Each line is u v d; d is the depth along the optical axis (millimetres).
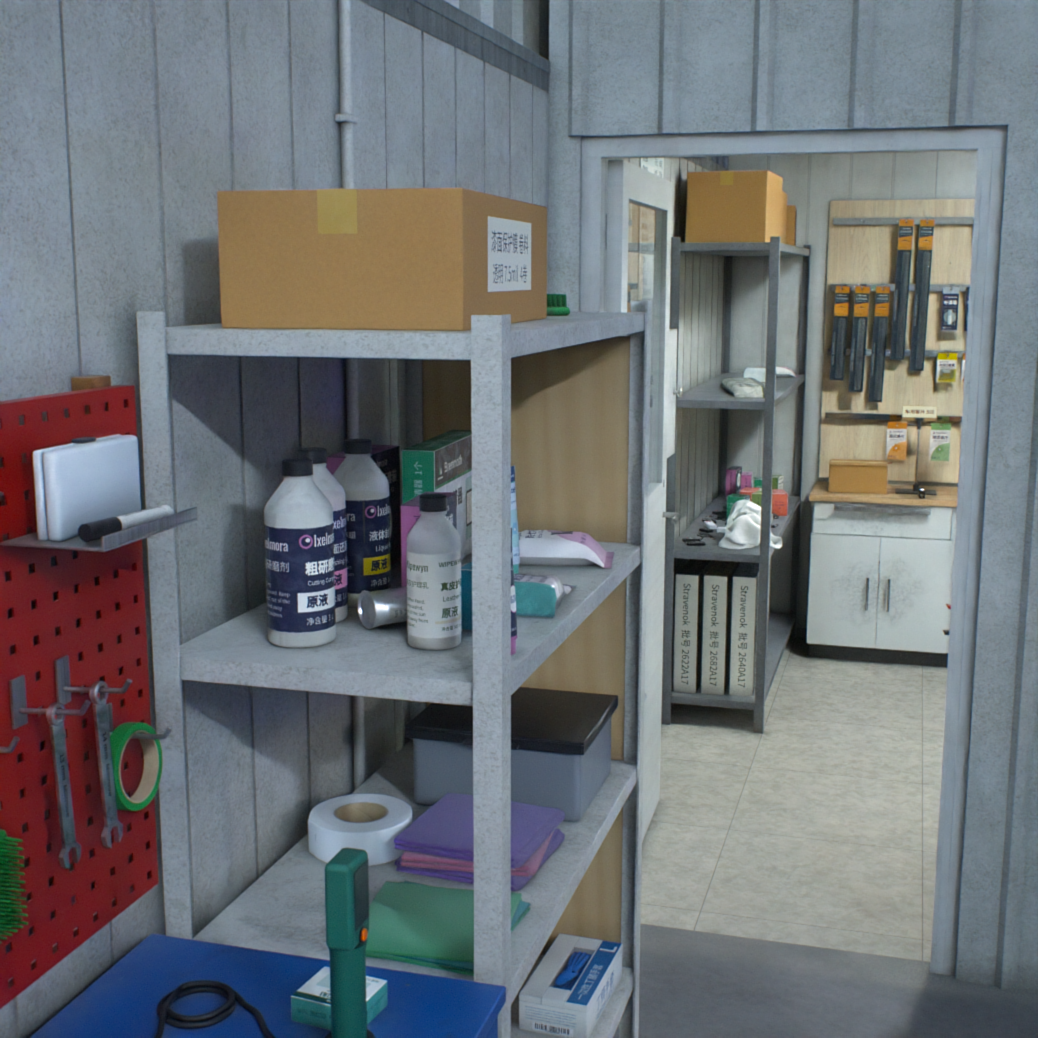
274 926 1847
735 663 5427
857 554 6227
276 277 1613
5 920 1304
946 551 6116
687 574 5407
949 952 3502
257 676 1665
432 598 1705
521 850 1967
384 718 2525
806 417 6602
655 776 4540
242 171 1896
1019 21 3077
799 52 3217
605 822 2207
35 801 1431
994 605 3307
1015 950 3424
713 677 5449
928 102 3158
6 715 1378
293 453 2097
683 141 3344
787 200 6456
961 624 3355
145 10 1643
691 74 3293
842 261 6417
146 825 1647
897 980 3487
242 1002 1547
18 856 1307
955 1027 3269
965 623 3352
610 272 3508
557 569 2192
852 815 4549
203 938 1814
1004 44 3093
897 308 6299
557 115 3398
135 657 1604
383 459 2160
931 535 6122
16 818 1402
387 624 1847
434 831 2034
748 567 5538
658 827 4448
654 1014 3325
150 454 1647
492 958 1635
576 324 1852
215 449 1862
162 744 1712
